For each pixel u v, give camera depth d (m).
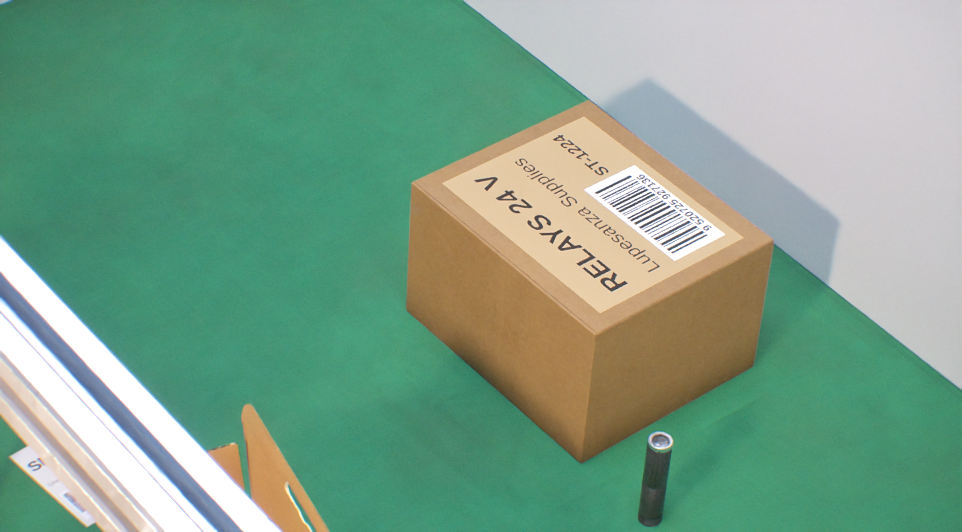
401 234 2.540
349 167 2.618
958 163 2.294
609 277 2.263
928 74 2.281
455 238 2.327
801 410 2.378
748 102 2.508
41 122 2.646
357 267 2.498
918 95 2.303
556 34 2.734
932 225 2.355
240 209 2.556
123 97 2.687
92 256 2.488
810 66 2.410
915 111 2.314
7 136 2.625
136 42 2.763
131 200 2.557
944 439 2.359
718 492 2.289
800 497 2.290
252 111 2.681
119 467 0.756
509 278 2.280
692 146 2.611
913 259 2.395
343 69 2.747
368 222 2.552
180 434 0.768
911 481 2.314
